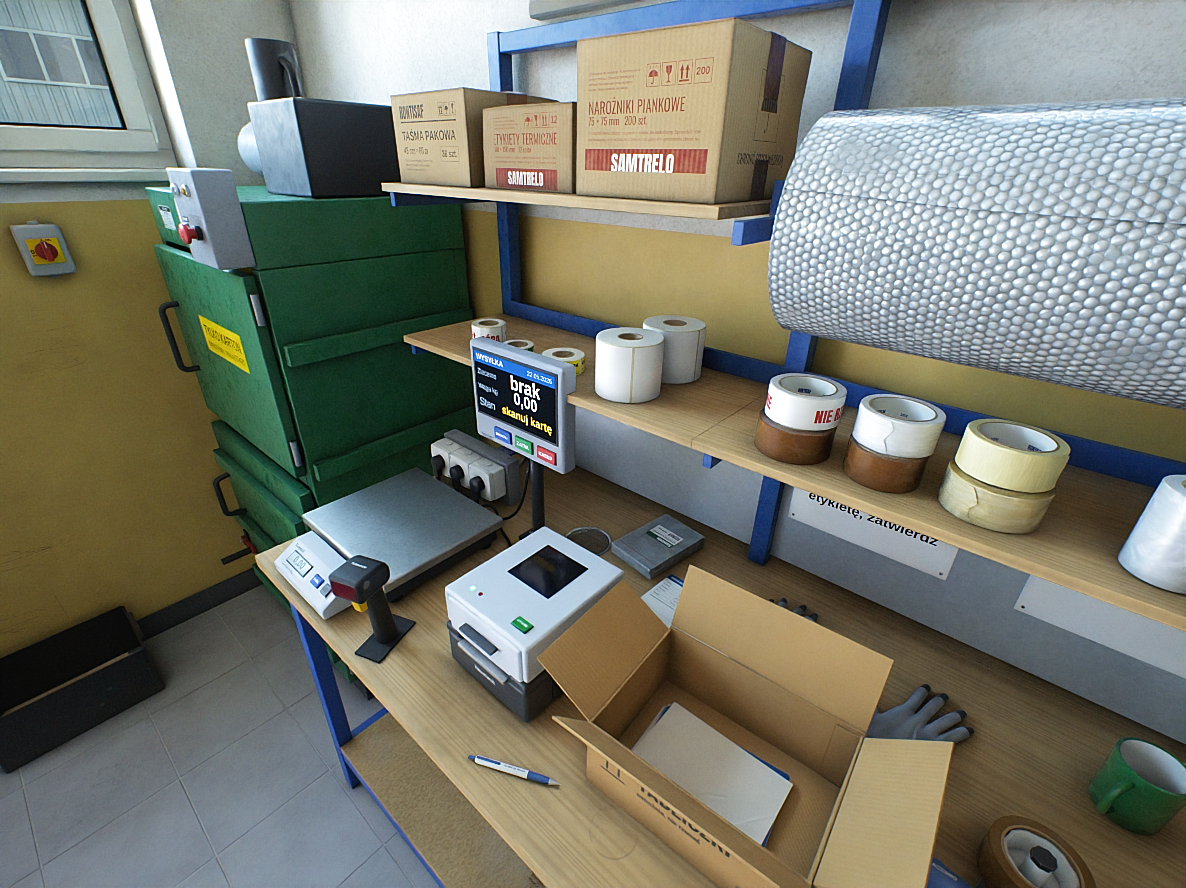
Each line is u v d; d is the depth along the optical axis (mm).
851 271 613
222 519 2145
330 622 1046
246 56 1749
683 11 929
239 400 1534
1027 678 960
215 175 1085
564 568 941
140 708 1812
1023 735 863
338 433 1459
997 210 513
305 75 1868
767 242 1029
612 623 845
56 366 1642
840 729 738
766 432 783
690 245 1136
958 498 657
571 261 1364
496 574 925
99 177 1561
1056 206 488
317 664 1354
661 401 969
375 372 1484
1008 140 521
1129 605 546
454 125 985
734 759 802
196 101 1692
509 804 757
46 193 1515
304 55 1831
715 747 817
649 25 975
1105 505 693
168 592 2080
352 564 910
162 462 1930
